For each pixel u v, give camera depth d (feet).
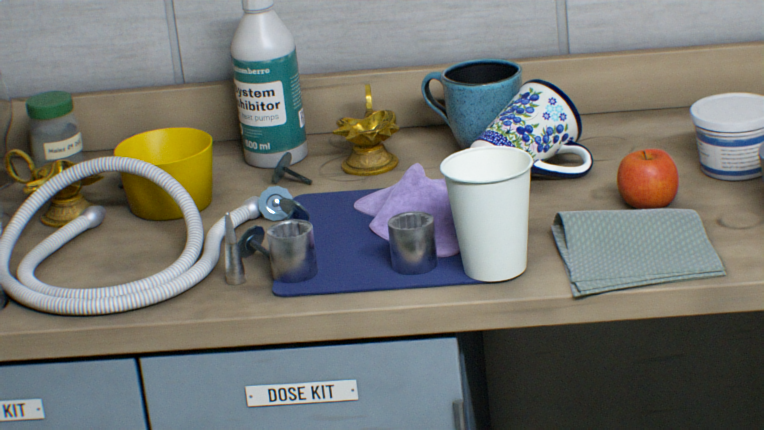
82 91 8.345
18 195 8.020
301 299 6.951
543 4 8.123
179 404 7.038
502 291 6.862
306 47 8.233
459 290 6.900
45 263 7.414
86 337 6.924
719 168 7.482
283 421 7.046
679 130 7.978
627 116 8.159
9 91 8.358
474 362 7.732
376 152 7.881
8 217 7.831
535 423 8.768
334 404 7.012
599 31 8.156
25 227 7.728
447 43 8.202
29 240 7.614
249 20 7.846
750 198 7.344
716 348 8.597
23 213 7.524
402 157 7.994
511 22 8.157
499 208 6.778
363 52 8.232
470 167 6.989
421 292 6.913
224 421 7.056
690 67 8.120
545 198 7.514
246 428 7.062
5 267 7.299
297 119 7.987
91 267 7.345
